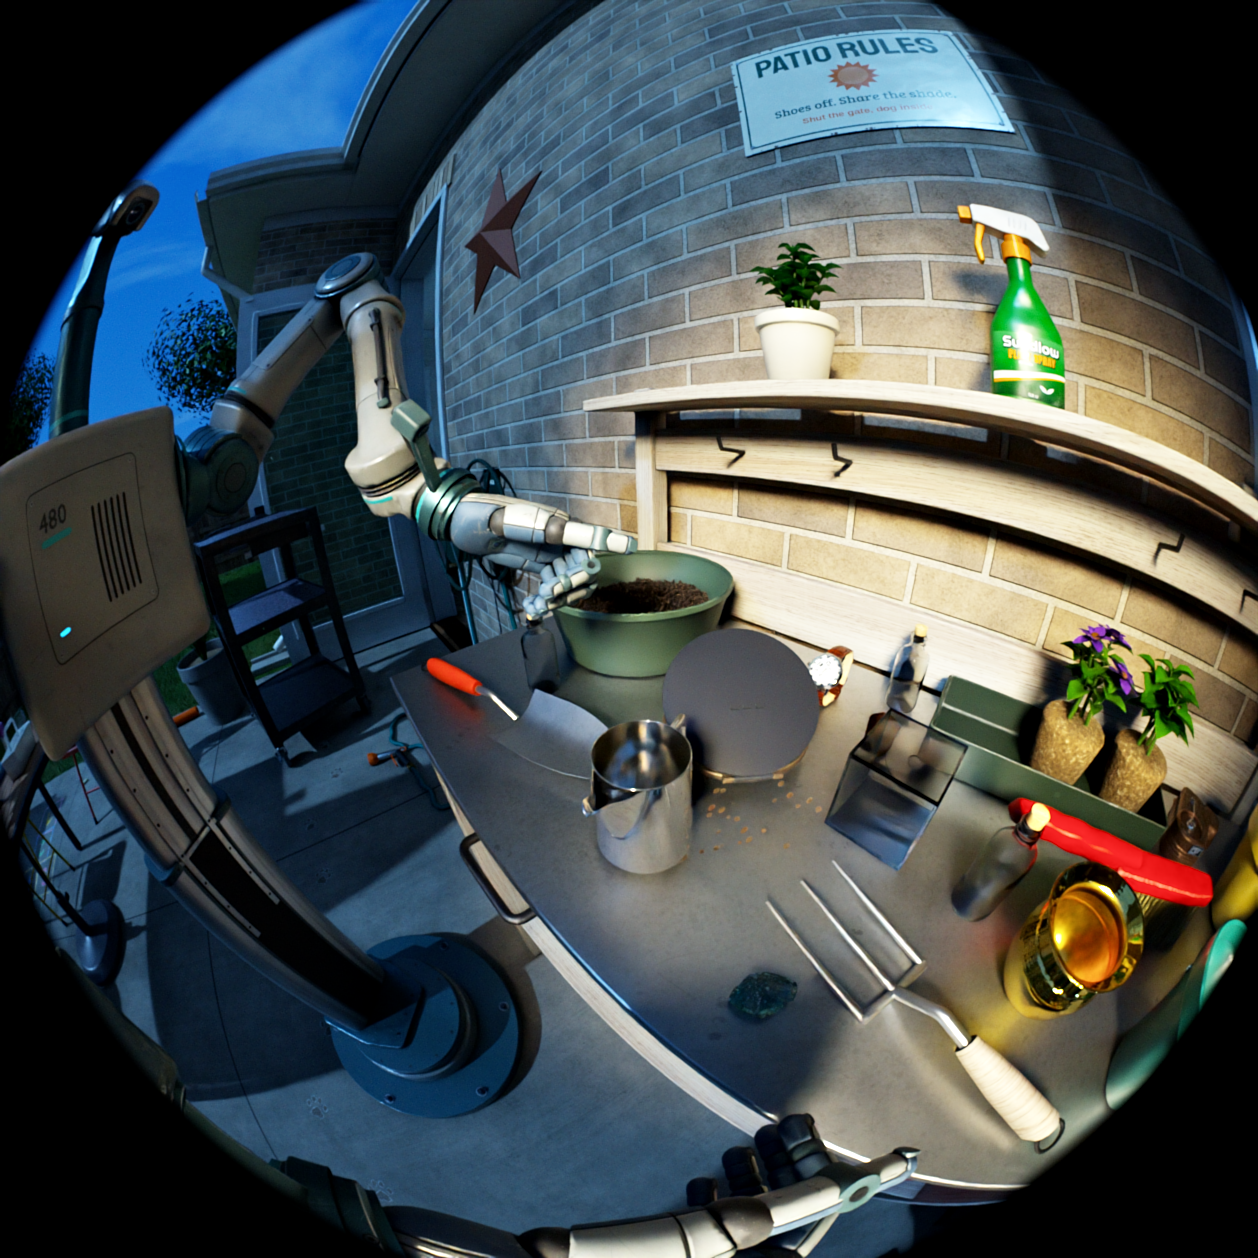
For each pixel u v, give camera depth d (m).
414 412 0.234
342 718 1.751
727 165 0.405
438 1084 0.443
